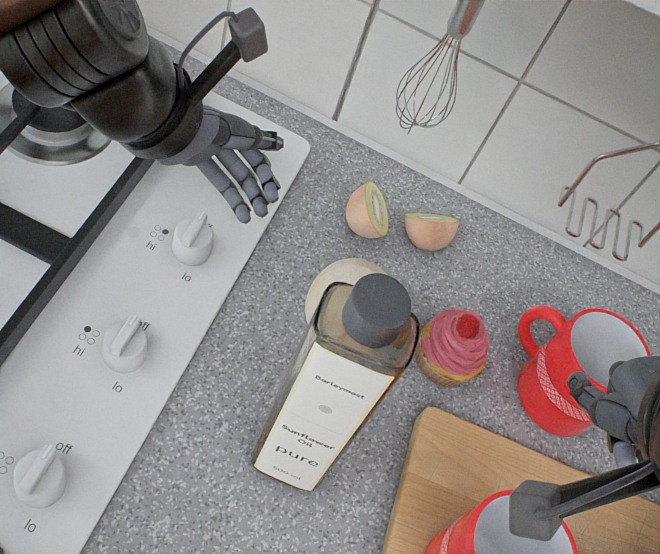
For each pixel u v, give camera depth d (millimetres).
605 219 705
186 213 705
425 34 699
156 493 570
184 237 646
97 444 572
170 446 592
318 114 818
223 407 620
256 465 587
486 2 652
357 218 720
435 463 616
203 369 633
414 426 646
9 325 571
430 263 754
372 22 712
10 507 534
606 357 685
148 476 575
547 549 532
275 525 580
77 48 406
